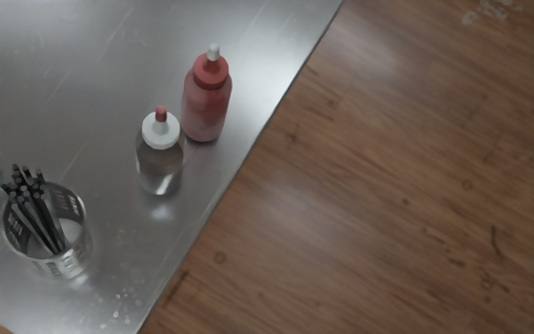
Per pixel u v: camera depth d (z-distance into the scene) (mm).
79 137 907
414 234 1701
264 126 933
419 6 1893
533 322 1660
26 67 930
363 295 1646
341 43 1840
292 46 970
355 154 1750
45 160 894
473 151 1778
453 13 1895
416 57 1846
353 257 1672
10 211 760
